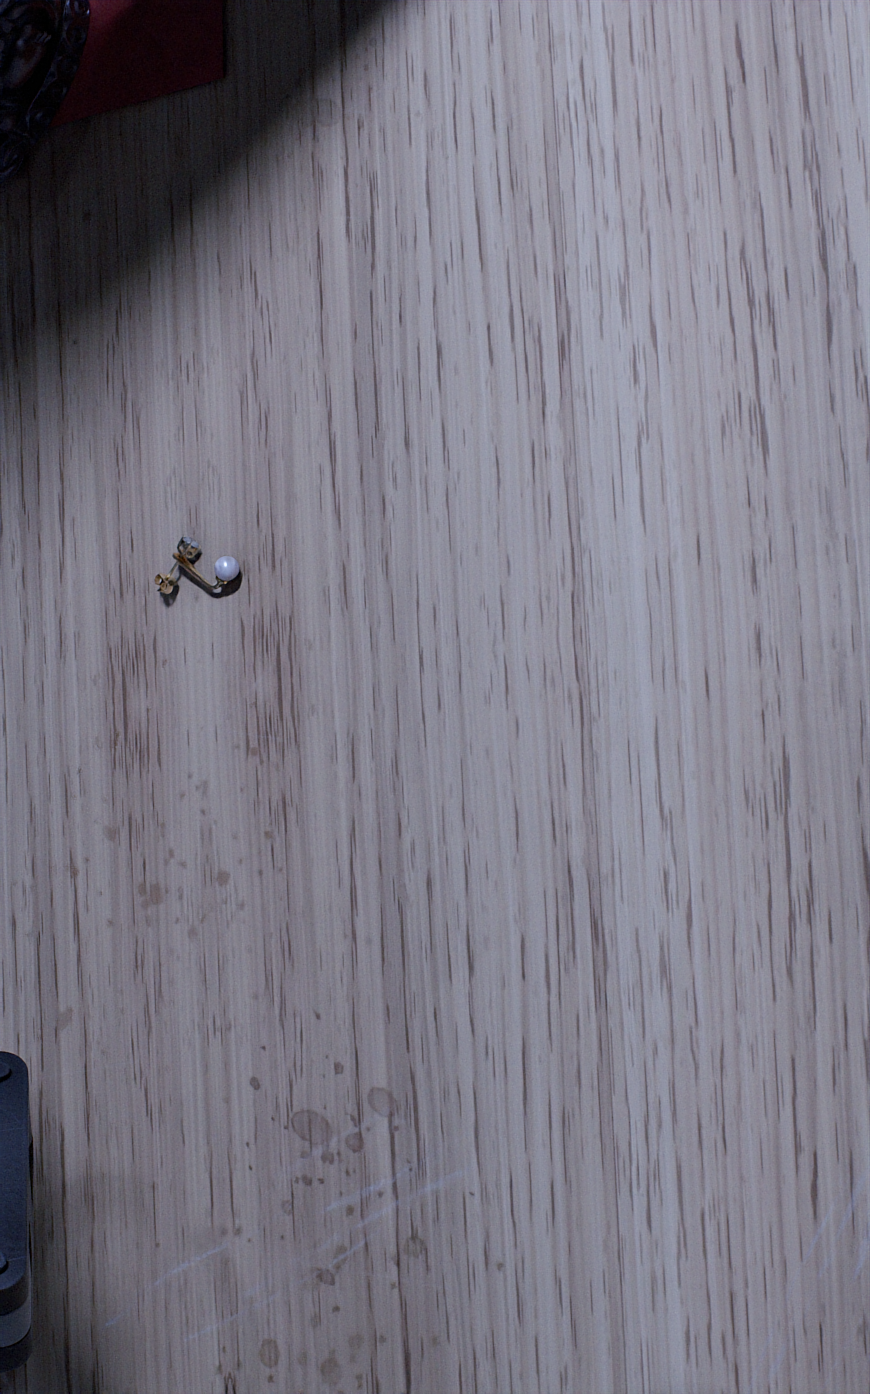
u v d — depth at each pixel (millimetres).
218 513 738
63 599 770
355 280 715
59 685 768
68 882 762
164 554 748
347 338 716
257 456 731
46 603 773
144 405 756
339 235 719
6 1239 553
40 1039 764
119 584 757
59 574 771
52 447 776
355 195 716
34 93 773
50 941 764
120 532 758
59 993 761
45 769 770
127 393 760
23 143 782
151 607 750
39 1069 764
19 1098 580
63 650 768
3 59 767
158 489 751
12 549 783
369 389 711
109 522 761
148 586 751
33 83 774
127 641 754
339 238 719
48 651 772
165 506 749
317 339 722
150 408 755
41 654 773
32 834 771
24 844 773
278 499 726
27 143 782
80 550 767
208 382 743
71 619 767
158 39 760
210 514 740
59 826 765
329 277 720
